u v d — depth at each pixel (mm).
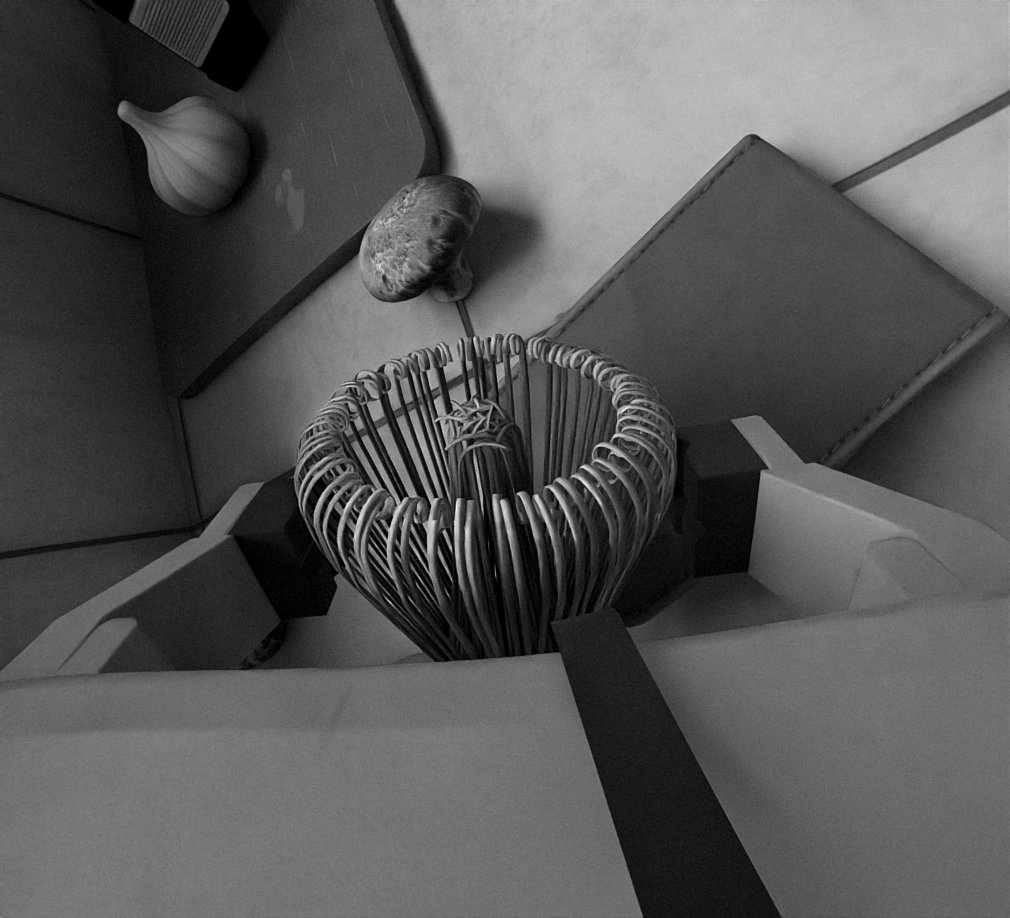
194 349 252
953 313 95
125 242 294
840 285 105
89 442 242
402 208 148
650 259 124
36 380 230
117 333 273
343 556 58
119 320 276
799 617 127
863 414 102
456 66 180
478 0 175
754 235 114
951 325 95
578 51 155
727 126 133
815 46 121
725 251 116
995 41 105
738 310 114
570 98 157
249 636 73
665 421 67
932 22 110
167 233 270
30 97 276
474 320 177
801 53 123
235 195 234
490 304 173
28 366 229
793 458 63
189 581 64
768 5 127
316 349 218
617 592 73
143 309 291
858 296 103
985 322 93
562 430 101
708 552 70
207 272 246
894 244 101
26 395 224
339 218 195
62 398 237
